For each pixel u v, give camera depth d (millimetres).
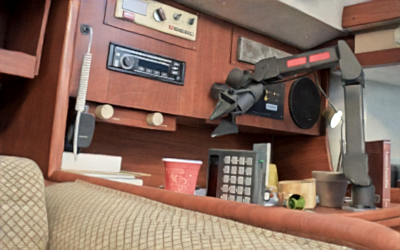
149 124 1193
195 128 1621
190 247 419
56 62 995
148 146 1462
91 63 1055
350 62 1177
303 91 1656
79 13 1047
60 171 881
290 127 1591
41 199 567
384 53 1452
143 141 1451
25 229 527
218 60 1370
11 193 541
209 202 556
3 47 1237
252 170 835
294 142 1822
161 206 572
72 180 819
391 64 1446
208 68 1335
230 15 1374
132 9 1141
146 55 1167
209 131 1670
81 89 989
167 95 1211
